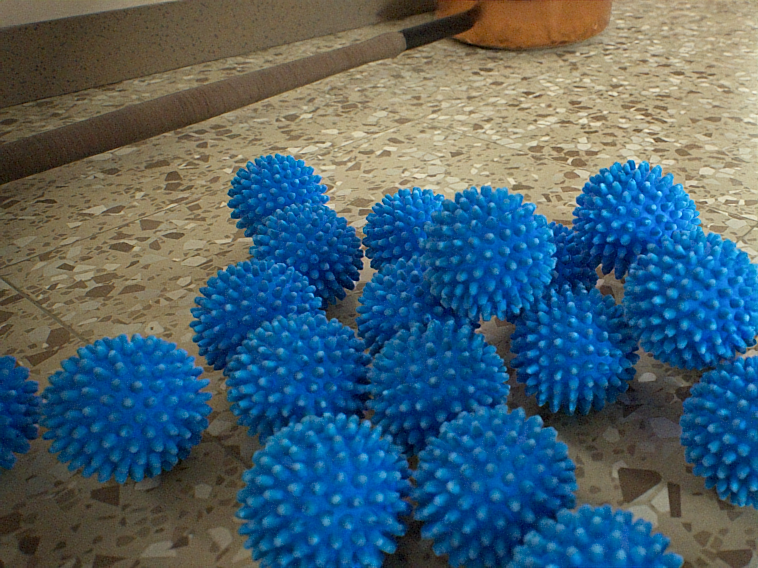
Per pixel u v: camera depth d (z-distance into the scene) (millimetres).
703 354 336
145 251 533
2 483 344
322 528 267
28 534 319
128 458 318
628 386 371
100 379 311
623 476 351
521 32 987
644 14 1240
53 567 305
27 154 605
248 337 347
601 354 350
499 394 346
